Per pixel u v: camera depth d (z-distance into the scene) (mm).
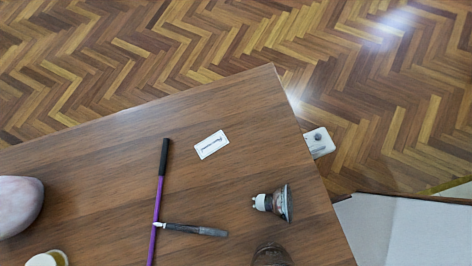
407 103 1068
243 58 1199
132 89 1190
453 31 1161
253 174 314
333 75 1135
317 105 1095
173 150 331
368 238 460
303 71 1153
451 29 1165
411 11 1213
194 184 315
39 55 1296
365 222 560
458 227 383
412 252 353
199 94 355
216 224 298
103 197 318
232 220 298
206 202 307
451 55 1123
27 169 338
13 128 1171
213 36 1253
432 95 1071
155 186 318
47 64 1274
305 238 286
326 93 1110
